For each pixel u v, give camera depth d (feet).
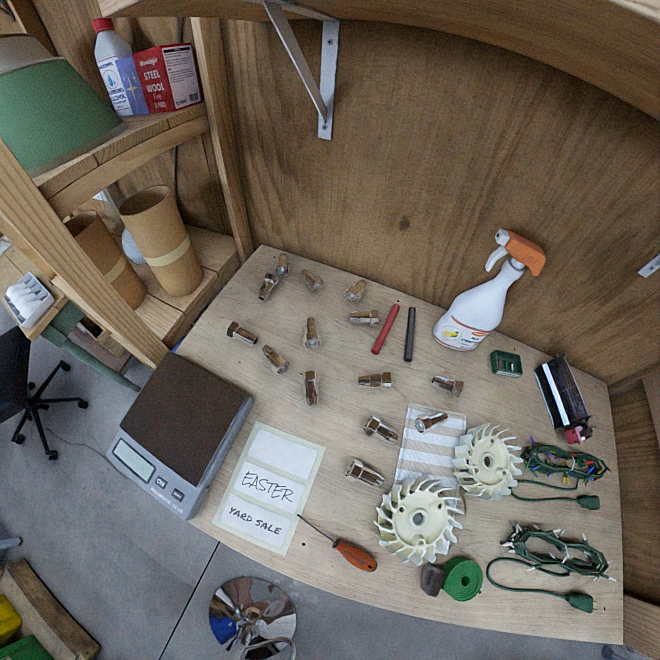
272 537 0.953
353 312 1.633
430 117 0.871
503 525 0.971
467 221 1.205
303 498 1.079
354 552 0.882
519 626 0.642
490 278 1.410
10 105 0.405
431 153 1.008
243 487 1.081
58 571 1.928
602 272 0.954
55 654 1.155
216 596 2.236
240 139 1.310
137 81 0.841
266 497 1.065
